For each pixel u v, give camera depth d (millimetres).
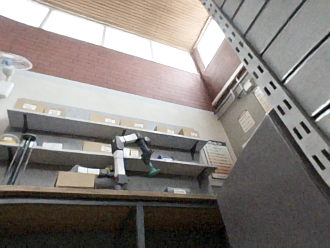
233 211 955
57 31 3567
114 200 1283
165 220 1722
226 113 3377
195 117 3290
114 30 4345
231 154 3010
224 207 1061
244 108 3016
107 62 3385
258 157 735
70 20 3982
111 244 1691
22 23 3224
